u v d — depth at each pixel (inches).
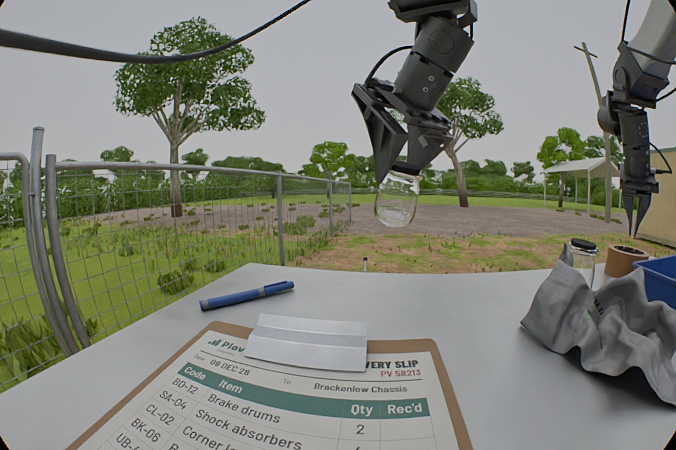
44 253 14.48
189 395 4.04
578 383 2.75
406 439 3.22
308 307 10.35
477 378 4.78
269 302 10.72
